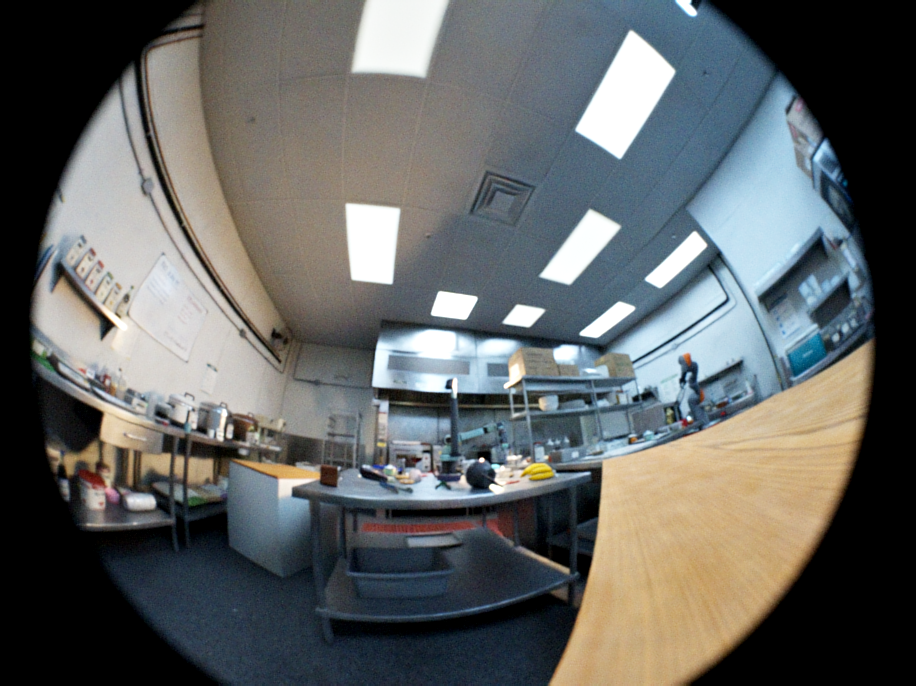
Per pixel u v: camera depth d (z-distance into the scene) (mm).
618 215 2013
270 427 2643
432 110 1256
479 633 510
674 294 3147
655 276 2803
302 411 3801
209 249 1503
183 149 642
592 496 1600
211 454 1563
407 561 964
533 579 769
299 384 4022
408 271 2881
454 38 720
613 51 565
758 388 1378
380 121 1295
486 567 996
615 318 3910
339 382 4292
